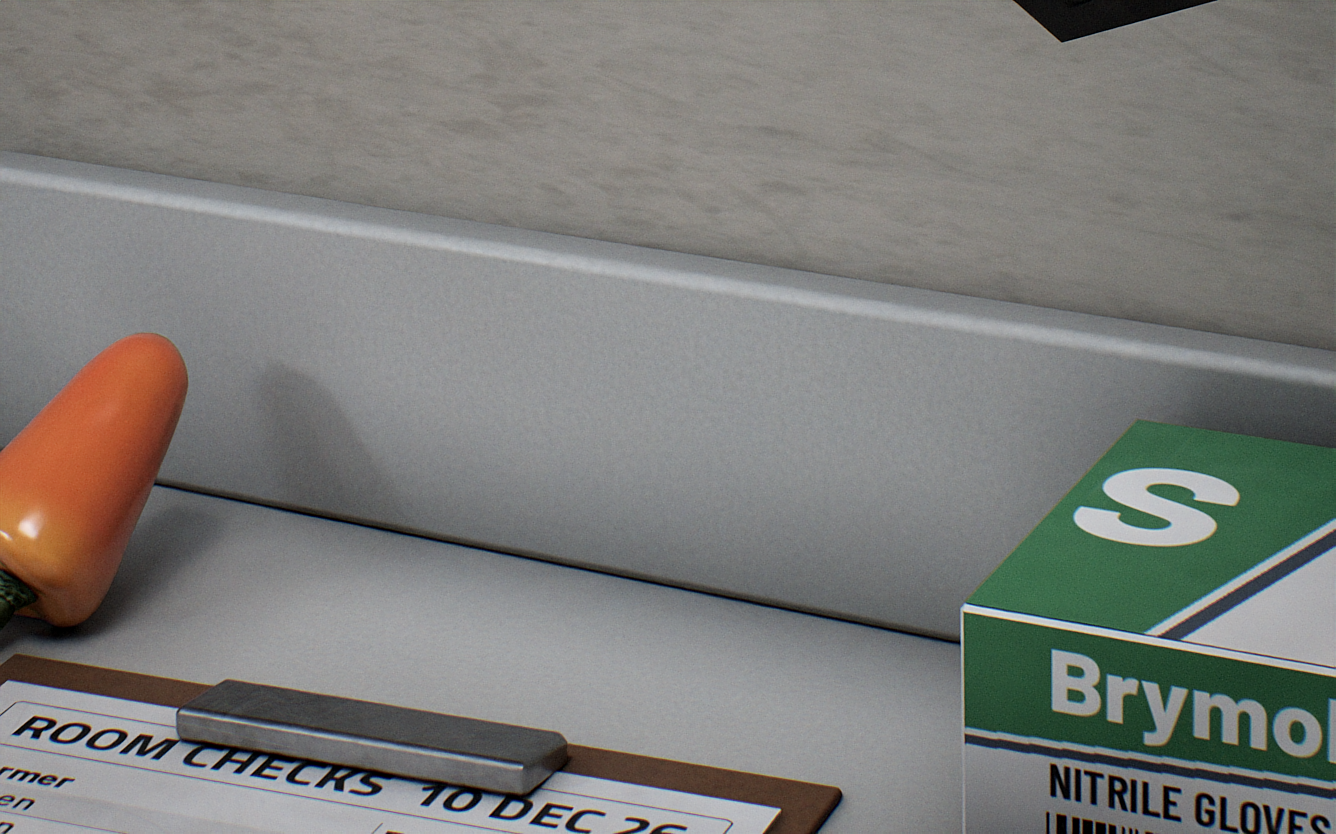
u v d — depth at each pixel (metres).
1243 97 0.925
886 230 0.984
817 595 1.000
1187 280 0.946
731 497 1.005
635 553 1.025
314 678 0.982
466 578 1.036
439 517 1.055
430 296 1.037
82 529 0.999
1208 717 0.806
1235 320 0.942
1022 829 0.834
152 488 1.104
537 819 0.896
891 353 0.970
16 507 0.998
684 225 1.014
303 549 1.059
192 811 0.907
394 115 1.052
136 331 1.091
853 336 0.974
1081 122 0.949
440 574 1.039
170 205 1.074
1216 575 0.835
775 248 1.002
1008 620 0.822
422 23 1.039
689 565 1.018
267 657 0.995
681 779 0.915
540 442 1.031
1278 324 0.937
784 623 1.001
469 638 1.000
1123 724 0.816
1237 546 0.848
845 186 0.987
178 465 1.097
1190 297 0.946
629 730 0.947
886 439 0.977
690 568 1.018
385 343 1.048
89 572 0.999
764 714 0.952
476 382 1.037
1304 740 0.797
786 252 1.001
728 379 0.996
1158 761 0.814
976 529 0.971
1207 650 0.802
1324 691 0.792
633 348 1.008
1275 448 0.900
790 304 0.981
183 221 1.072
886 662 0.977
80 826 0.902
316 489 1.074
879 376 0.973
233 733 0.933
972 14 0.956
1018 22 0.950
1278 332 0.937
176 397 1.033
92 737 0.946
